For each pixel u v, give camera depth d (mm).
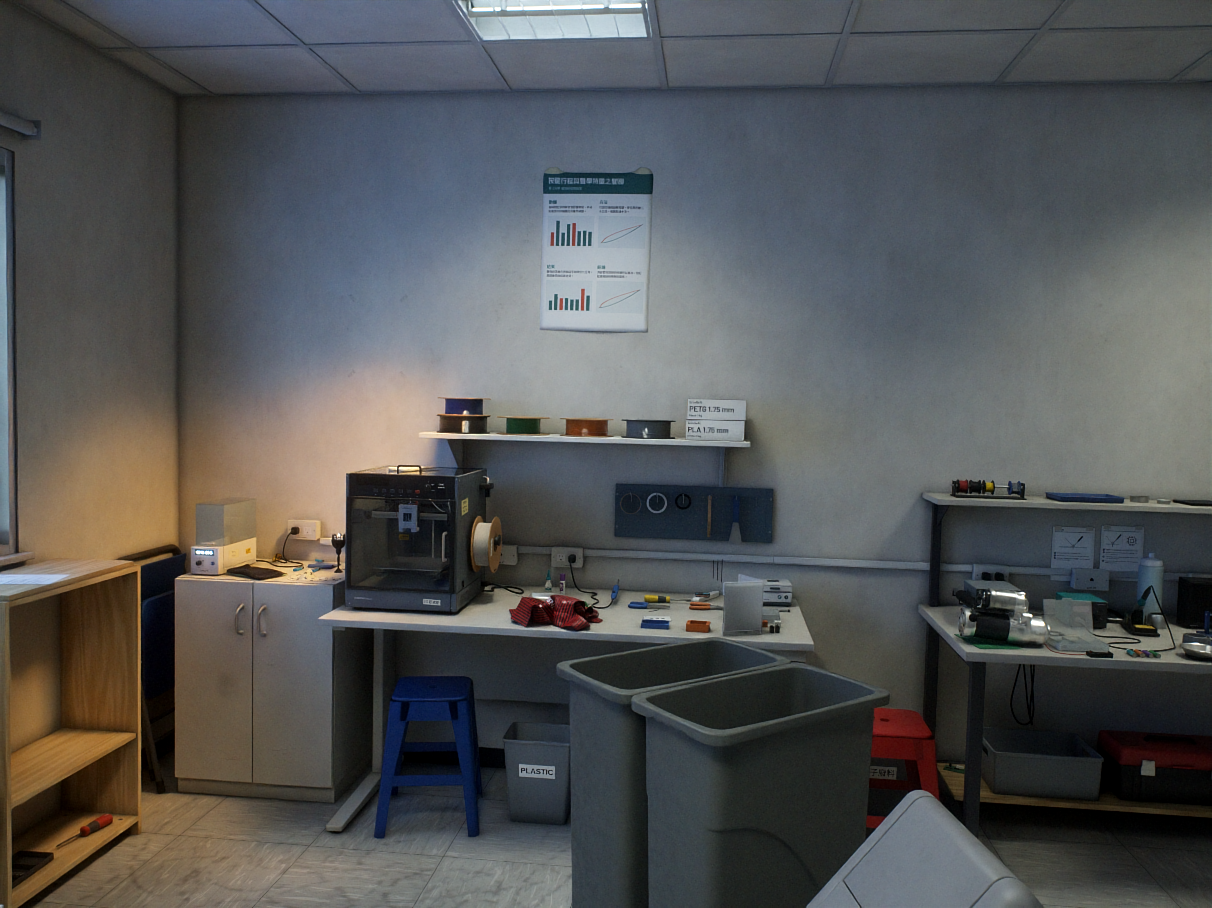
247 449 3857
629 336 3655
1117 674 3510
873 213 3527
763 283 3586
